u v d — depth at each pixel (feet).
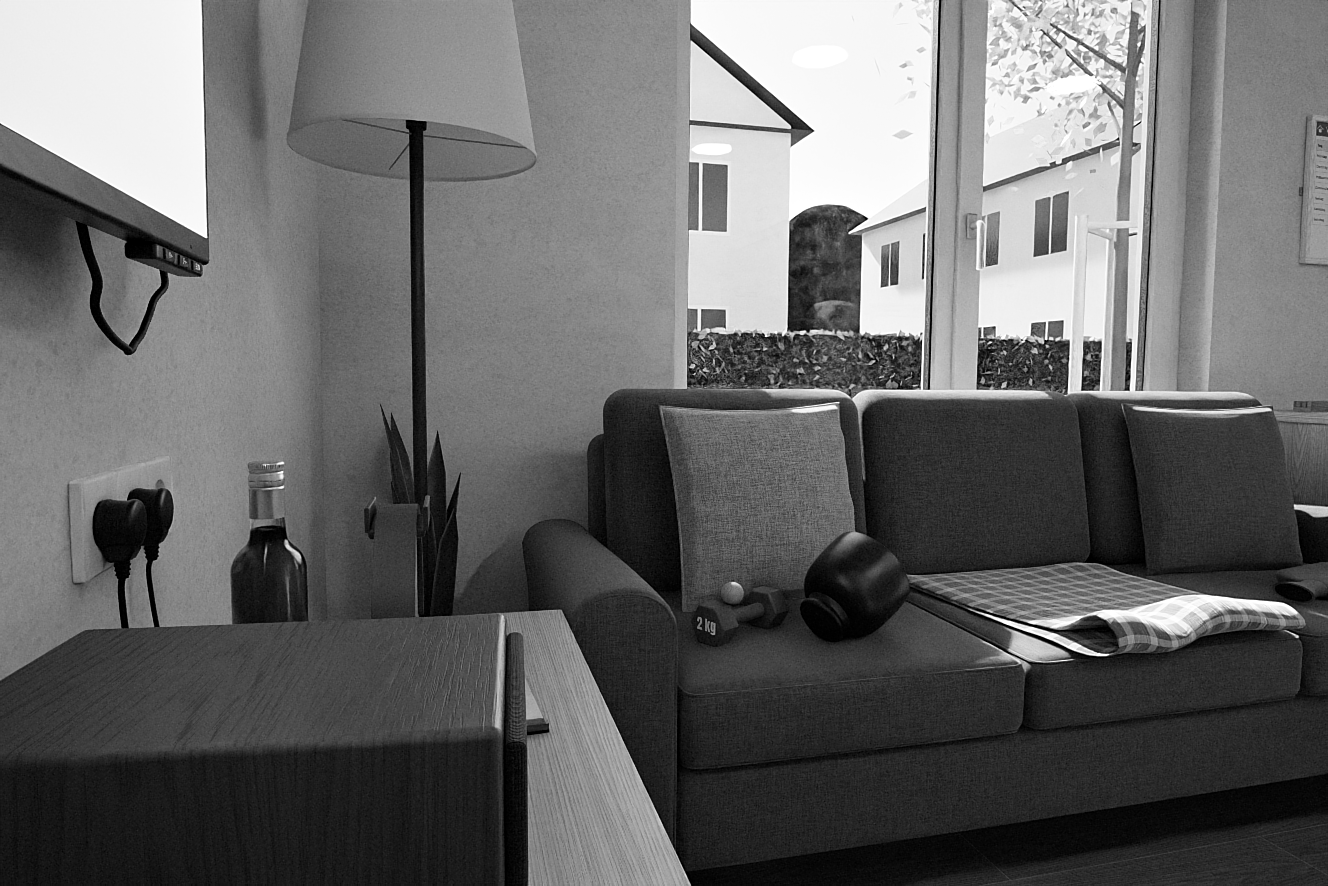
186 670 1.064
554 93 6.578
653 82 6.766
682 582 5.326
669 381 6.990
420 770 0.887
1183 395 7.108
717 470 5.346
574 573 4.403
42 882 0.827
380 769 0.879
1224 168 8.245
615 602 3.898
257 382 4.230
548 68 6.552
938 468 6.285
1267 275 8.480
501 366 6.638
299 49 5.475
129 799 0.836
